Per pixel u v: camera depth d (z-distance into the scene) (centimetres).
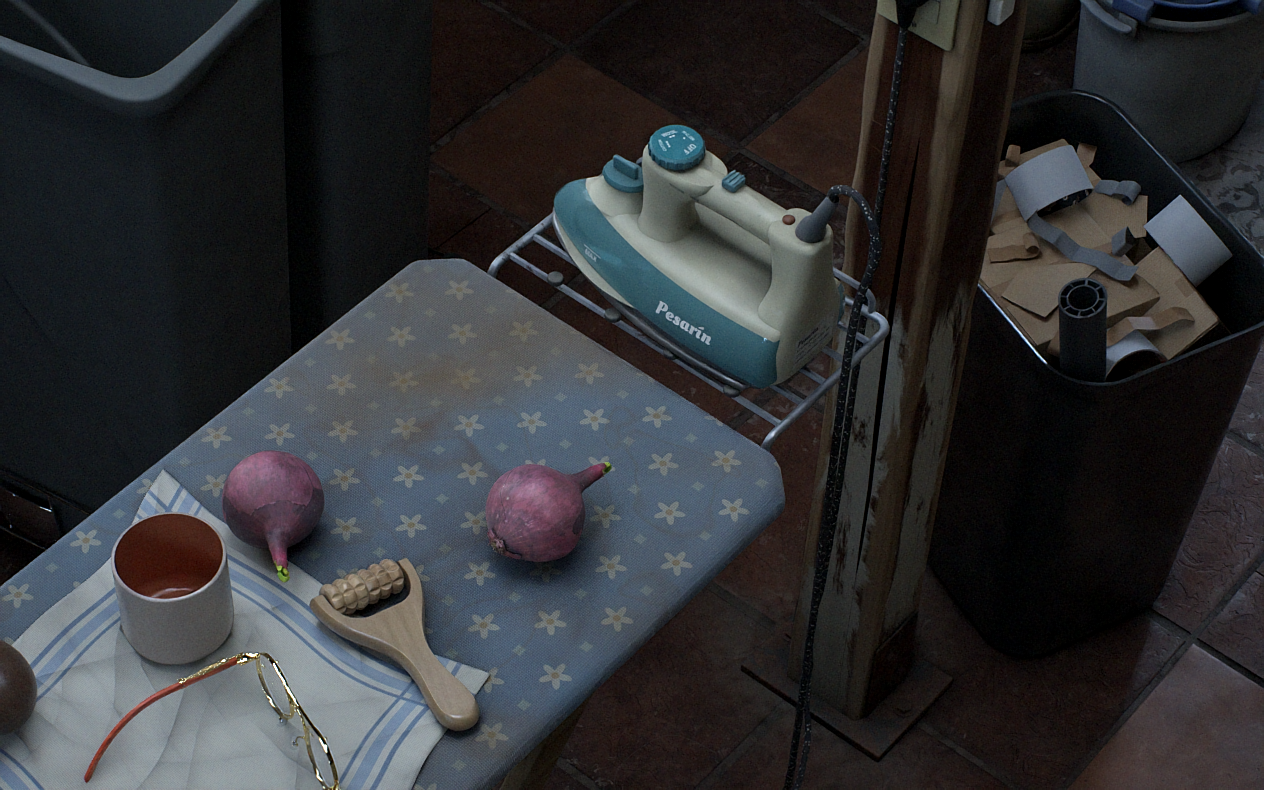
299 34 264.4
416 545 201.0
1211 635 309.1
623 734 297.3
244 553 199.7
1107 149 297.0
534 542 195.8
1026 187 282.5
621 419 209.9
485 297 217.9
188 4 261.7
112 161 243.3
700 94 366.7
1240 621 310.5
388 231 295.2
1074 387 267.1
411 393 210.9
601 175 229.0
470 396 210.9
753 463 207.4
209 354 267.2
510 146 358.5
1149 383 269.3
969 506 296.7
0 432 286.7
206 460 205.6
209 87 243.8
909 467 268.6
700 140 209.2
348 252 289.3
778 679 301.4
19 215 255.6
